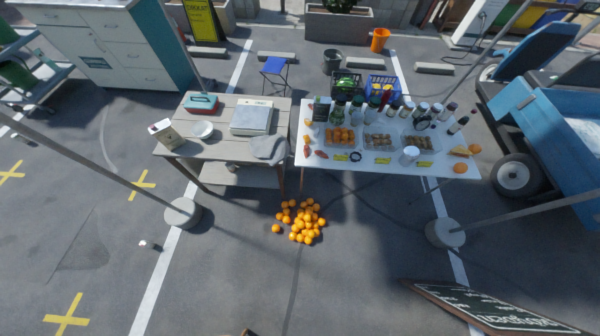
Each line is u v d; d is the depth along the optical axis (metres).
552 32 1.833
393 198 1.833
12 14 3.444
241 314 1.353
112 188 1.797
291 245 1.595
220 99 1.415
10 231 1.572
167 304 1.368
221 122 1.307
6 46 1.899
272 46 3.099
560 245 1.654
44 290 1.381
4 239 1.540
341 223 1.699
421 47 3.230
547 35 1.852
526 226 1.731
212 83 2.441
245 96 1.439
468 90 2.691
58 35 1.836
